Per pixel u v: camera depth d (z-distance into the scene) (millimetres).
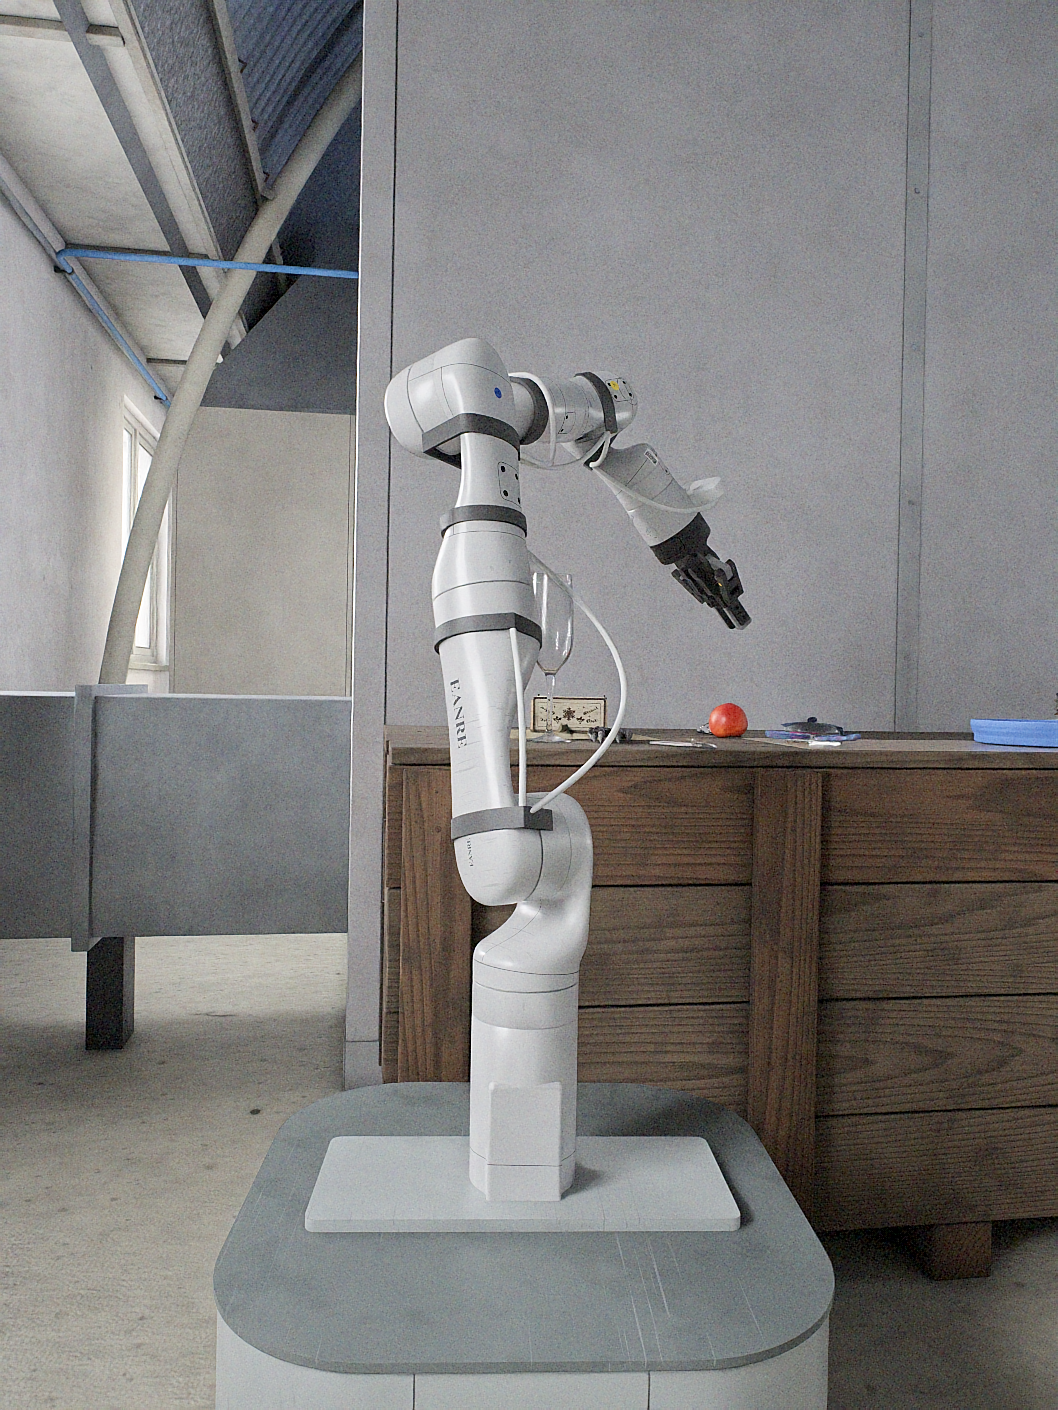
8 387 2913
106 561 3996
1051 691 2042
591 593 1899
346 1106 1053
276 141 3586
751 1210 858
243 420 4162
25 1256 1300
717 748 1265
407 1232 814
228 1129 1679
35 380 3139
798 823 1229
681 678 1927
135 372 4413
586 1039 1211
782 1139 1230
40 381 3185
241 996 2386
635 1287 745
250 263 3242
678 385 1920
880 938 1265
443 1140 957
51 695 1855
